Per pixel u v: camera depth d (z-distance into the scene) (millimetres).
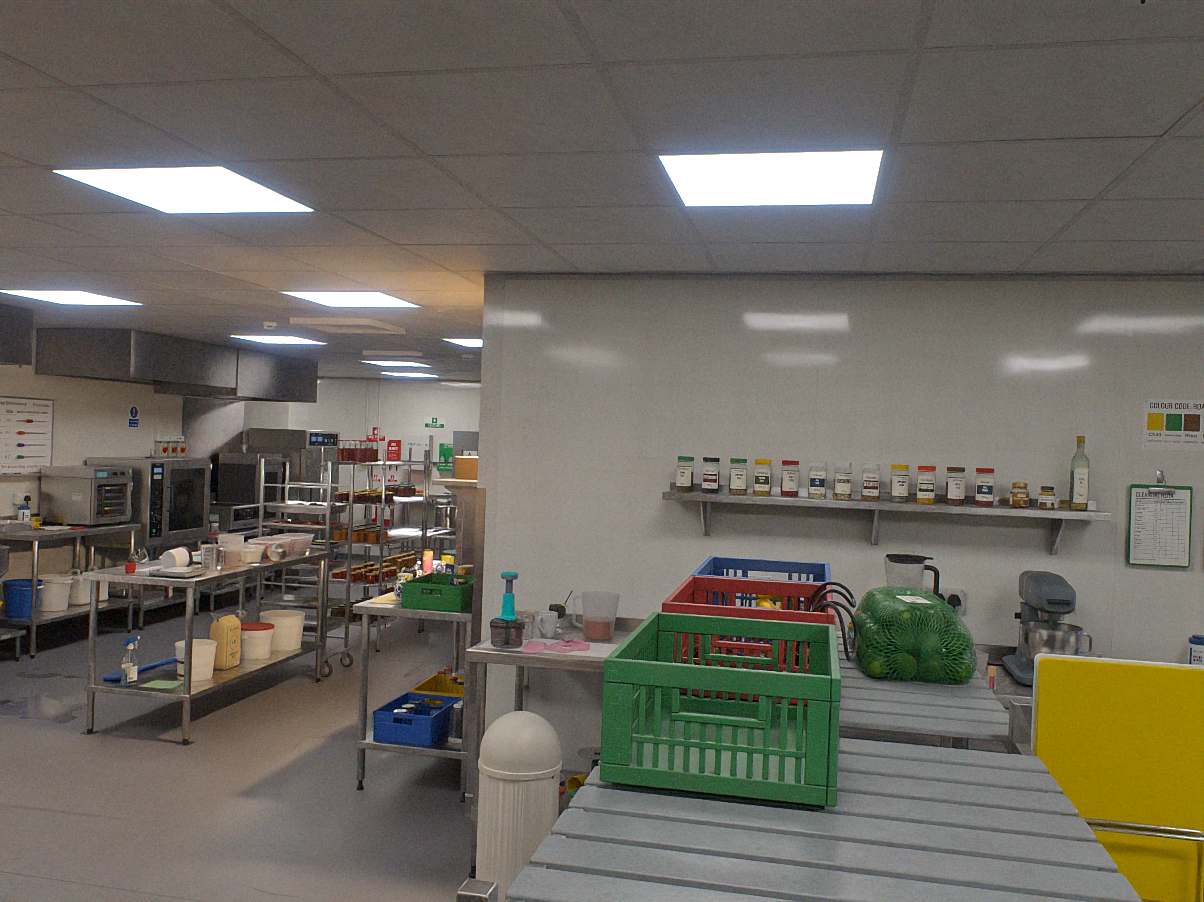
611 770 1331
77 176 3076
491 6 1769
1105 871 1138
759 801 1304
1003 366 4194
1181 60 1896
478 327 6967
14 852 4116
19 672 7055
